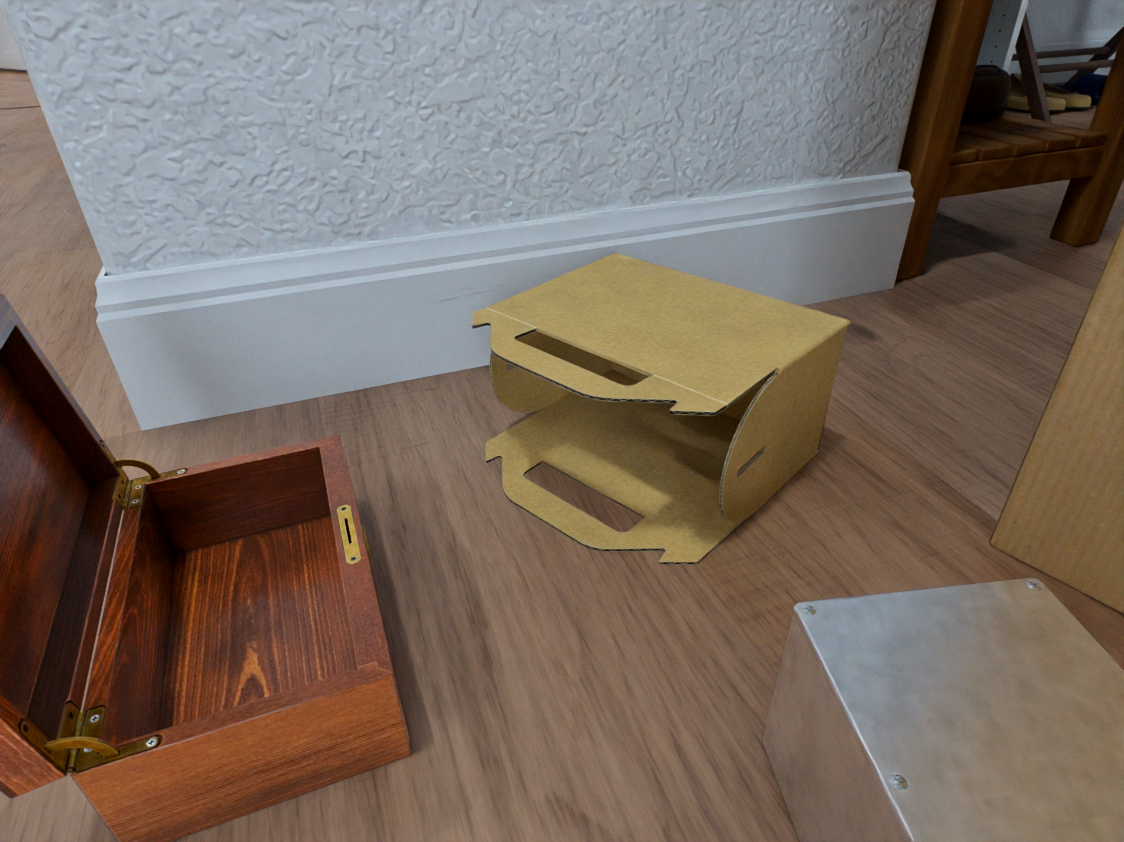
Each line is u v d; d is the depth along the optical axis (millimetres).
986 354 735
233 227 594
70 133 523
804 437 550
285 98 560
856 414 643
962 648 298
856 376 701
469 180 644
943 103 788
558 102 636
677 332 511
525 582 477
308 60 552
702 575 479
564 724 388
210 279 602
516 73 611
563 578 479
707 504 537
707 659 422
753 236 769
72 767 299
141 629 393
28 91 2418
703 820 344
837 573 479
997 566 482
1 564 333
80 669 333
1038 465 452
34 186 1363
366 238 638
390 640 438
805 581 473
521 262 688
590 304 554
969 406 651
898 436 613
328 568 483
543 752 374
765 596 463
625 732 383
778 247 788
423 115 602
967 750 260
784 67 696
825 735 296
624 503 540
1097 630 435
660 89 663
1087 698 278
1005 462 579
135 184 554
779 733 349
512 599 464
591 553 499
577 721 389
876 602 320
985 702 277
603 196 698
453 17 572
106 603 377
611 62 635
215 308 609
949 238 1032
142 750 306
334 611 451
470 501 549
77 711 319
